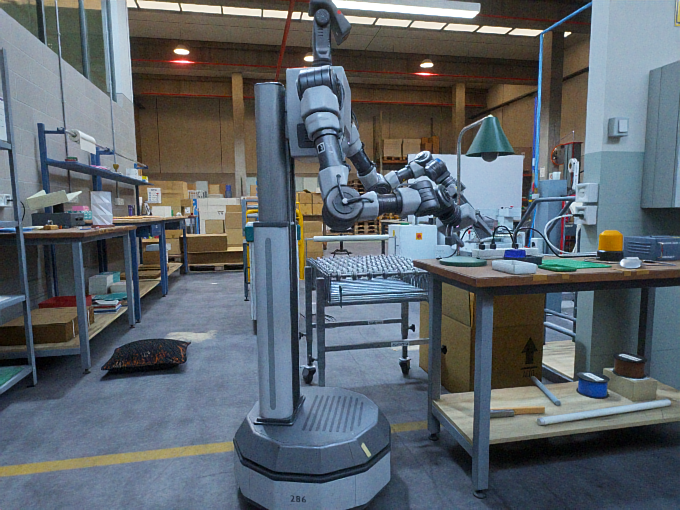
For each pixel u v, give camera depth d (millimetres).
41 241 2521
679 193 1845
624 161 1968
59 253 3944
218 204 14605
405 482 1555
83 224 3481
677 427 1919
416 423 1983
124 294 4109
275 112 1365
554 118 12926
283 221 1411
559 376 2375
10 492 1526
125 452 1772
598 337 2042
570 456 1705
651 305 1971
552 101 12854
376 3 3247
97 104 5094
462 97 18561
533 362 2180
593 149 1985
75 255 2563
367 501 1362
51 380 2547
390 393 2310
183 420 2038
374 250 10486
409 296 2022
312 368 2424
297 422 1475
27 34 3495
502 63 15591
